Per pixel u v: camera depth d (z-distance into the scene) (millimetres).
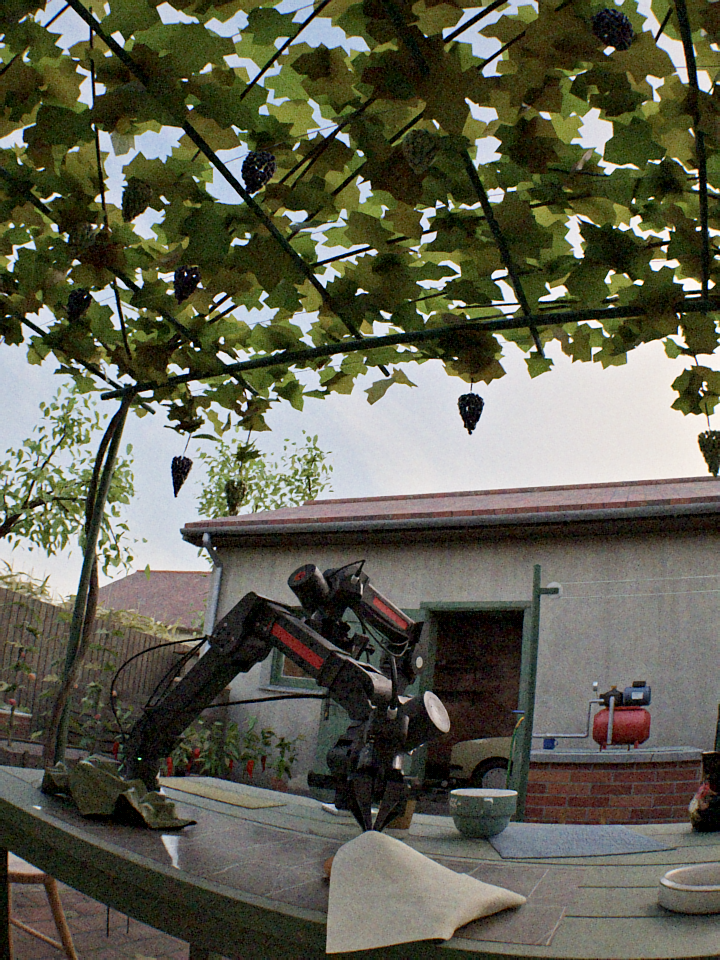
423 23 1216
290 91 1540
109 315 2423
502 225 1784
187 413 2858
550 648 5092
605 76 1275
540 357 2419
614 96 1269
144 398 3075
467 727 9036
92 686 5527
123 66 1342
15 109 1395
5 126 1519
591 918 474
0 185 1672
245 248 2008
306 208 1793
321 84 1441
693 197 1688
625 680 4720
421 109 1519
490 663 9266
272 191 1790
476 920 489
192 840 717
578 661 4950
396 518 5802
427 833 979
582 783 3280
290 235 2033
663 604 4805
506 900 511
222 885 539
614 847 812
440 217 1870
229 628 970
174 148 1724
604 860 733
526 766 2998
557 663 5019
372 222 1800
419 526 5592
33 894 1774
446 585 5690
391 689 854
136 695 8240
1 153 1720
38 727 7115
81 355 2740
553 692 4942
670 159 1480
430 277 2084
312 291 2298
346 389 2921
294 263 2076
